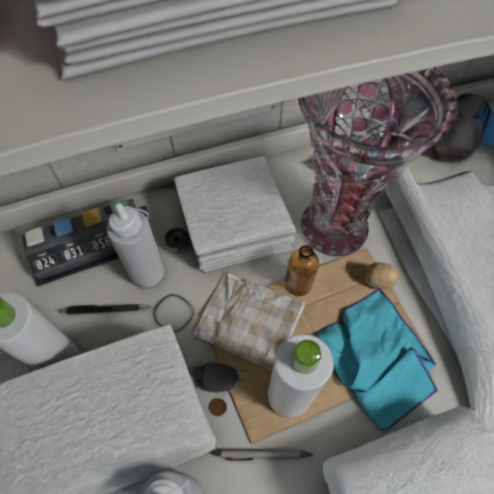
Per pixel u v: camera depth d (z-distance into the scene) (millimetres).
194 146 805
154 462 510
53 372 550
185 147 799
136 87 307
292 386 473
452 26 344
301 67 317
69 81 310
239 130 809
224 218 693
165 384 545
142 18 284
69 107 298
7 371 665
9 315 495
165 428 521
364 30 339
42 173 733
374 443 554
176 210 800
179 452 515
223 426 633
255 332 689
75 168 750
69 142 292
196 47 327
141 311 712
